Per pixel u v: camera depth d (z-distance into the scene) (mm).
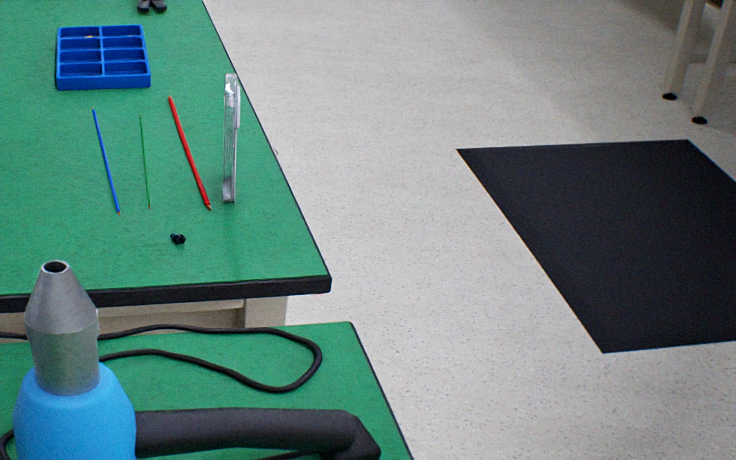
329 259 2233
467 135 2752
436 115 2859
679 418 1768
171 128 1273
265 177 1166
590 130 2783
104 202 1118
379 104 2920
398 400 1830
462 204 2435
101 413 644
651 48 3326
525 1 3714
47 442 648
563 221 2349
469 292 2122
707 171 2561
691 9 2775
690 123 2827
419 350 1956
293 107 2901
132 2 1678
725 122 2836
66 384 632
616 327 1995
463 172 2572
